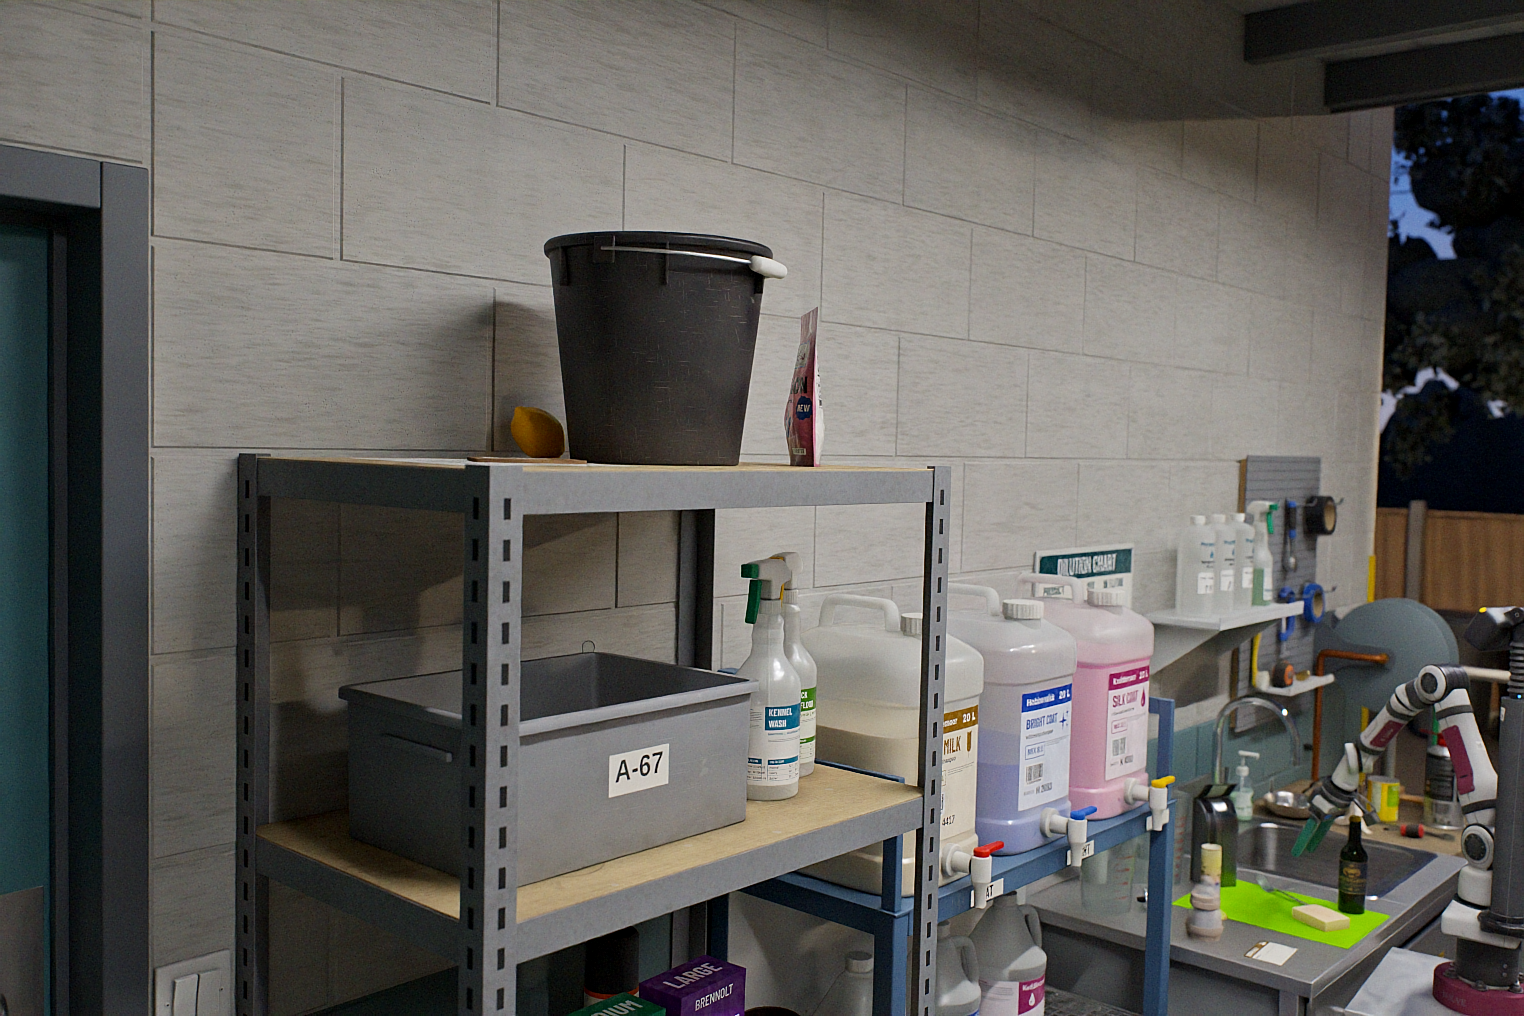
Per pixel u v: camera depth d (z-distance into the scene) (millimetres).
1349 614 4042
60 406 1470
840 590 2372
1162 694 3343
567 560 1903
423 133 1694
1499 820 2337
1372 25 3287
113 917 1454
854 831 1665
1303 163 3839
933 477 1751
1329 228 4016
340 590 1641
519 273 1815
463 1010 1272
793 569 1860
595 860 1447
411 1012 1749
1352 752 2745
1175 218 3259
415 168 1688
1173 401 3303
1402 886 3004
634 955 1822
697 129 2049
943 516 1769
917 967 1829
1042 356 2833
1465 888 2444
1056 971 2827
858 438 2383
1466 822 3619
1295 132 3785
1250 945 2623
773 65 2168
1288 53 3424
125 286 1429
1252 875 3057
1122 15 3011
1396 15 3250
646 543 2015
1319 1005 2502
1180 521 3368
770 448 2211
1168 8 3174
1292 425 3881
